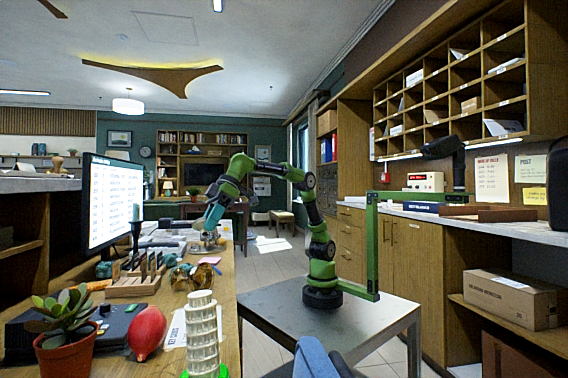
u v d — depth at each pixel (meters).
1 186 0.625
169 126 6.784
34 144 6.135
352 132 2.927
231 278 0.927
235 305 0.722
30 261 0.783
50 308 0.422
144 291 0.781
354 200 2.650
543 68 1.206
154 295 0.786
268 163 0.893
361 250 2.330
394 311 1.036
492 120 1.398
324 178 3.284
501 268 1.498
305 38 3.427
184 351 0.524
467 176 1.790
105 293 0.763
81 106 6.388
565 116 1.223
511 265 1.511
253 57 3.945
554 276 1.315
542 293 1.084
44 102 6.149
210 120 6.973
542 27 1.210
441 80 1.825
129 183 1.193
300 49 3.708
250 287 2.829
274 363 1.634
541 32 1.209
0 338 0.567
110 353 0.513
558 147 1.295
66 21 3.072
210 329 0.438
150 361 0.494
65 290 0.446
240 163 0.801
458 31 1.554
